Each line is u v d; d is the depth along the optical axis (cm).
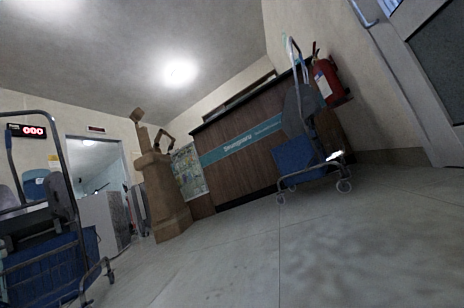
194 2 204.4
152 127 450.4
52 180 70.4
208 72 345.1
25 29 157.8
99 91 271.9
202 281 61.5
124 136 352.2
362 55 84.7
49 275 66.8
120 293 81.7
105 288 98.1
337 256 44.0
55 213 66.8
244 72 388.1
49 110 239.3
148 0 182.0
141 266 112.3
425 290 26.4
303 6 125.3
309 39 138.1
